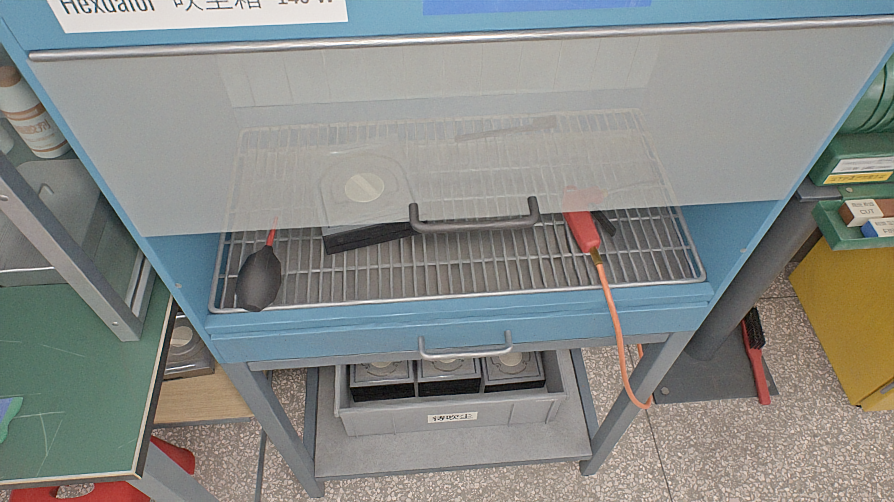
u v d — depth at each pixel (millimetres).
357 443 1387
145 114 643
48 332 838
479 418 1367
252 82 930
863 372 1547
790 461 1532
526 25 458
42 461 734
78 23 426
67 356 817
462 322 810
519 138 1037
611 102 1018
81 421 764
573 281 927
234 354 829
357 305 799
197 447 1543
